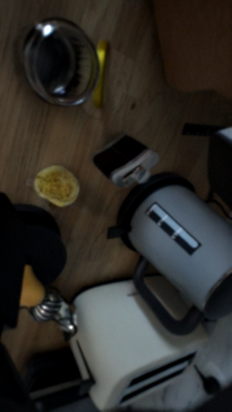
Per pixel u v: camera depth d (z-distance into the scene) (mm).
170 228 383
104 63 255
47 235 336
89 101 332
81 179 391
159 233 394
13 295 69
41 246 357
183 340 475
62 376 579
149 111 381
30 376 542
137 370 414
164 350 447
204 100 417
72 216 422
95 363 438
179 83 335
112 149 361
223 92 281
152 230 405
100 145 374
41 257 368
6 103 290
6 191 346
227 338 618
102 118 353
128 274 588
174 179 459
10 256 73
